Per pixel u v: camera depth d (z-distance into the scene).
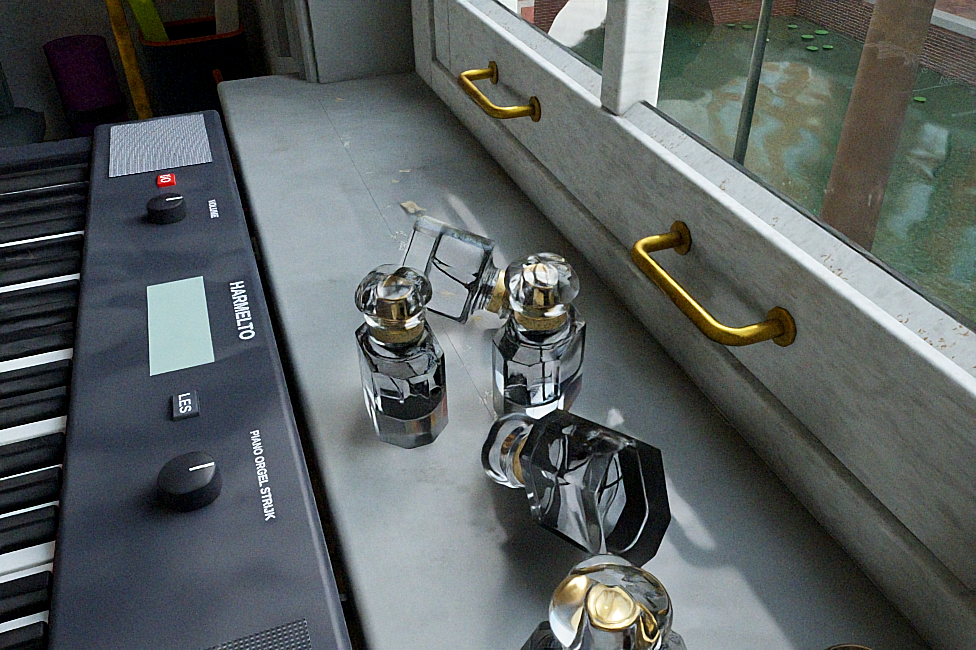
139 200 0.636
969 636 0.333
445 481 0.441
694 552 0.400
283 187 0.738
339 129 0.847
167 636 0.323
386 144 0.814
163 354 0.473
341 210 0.700
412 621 0.371
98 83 1.559
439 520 0.419
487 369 0.519
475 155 0.789
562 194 0.644
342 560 0.406
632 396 0.496
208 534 0.365
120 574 0.348
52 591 0.344
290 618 0.329
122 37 1.139
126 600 0.337
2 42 1.579
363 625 0.372
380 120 0.866
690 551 0.400
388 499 0.431
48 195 0.666
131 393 0.445
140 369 0.462
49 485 0.403
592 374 0.513
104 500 0.382
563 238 0.655
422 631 0.366
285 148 0.810
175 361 0.467
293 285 0.603
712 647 0.358
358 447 0.463
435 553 0.402
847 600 0.376
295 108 0.899
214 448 0.409
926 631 0.357
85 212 0.638
